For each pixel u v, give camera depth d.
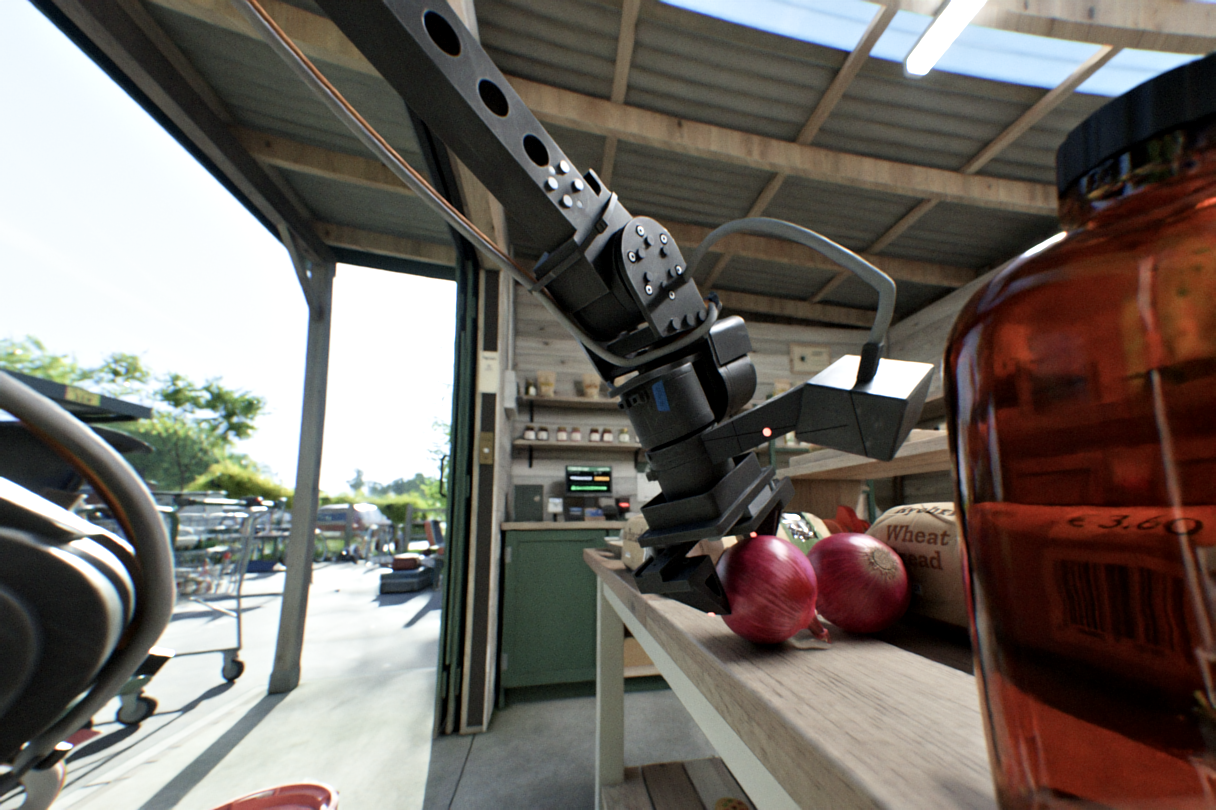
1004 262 2.821
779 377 3.361
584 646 2.281
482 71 0.233
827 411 0.221
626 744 1.829
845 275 3.073
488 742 1.867
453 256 2.950
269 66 1.967
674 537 0.296
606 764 1.236
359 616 4.402
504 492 2.476
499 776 1.627
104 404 7.725
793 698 0.230
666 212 2.591
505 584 2.236
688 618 0.411
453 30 0.226
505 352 2.414
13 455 4.196
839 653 0.306
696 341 0.314
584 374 2.964
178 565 2.589
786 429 0.259
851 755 0.178
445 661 1.995
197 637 3.853
